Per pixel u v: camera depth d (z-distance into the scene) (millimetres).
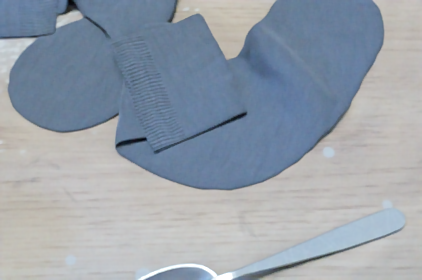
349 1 511
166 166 448
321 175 451
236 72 480
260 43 464
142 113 453
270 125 464
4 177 443
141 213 436
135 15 491
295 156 454
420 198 447
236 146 456
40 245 424
